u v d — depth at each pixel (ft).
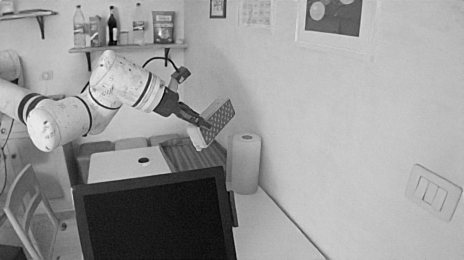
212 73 5.593
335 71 2.453
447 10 1.424
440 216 1.580
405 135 1.847
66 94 6.851
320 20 2.509
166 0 7.083
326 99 2.612
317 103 2.742
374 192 2.157
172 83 2.423
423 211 1.733
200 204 2.183
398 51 1.818
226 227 2.235
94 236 1.859
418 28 1.638
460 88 1.431
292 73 3.080
